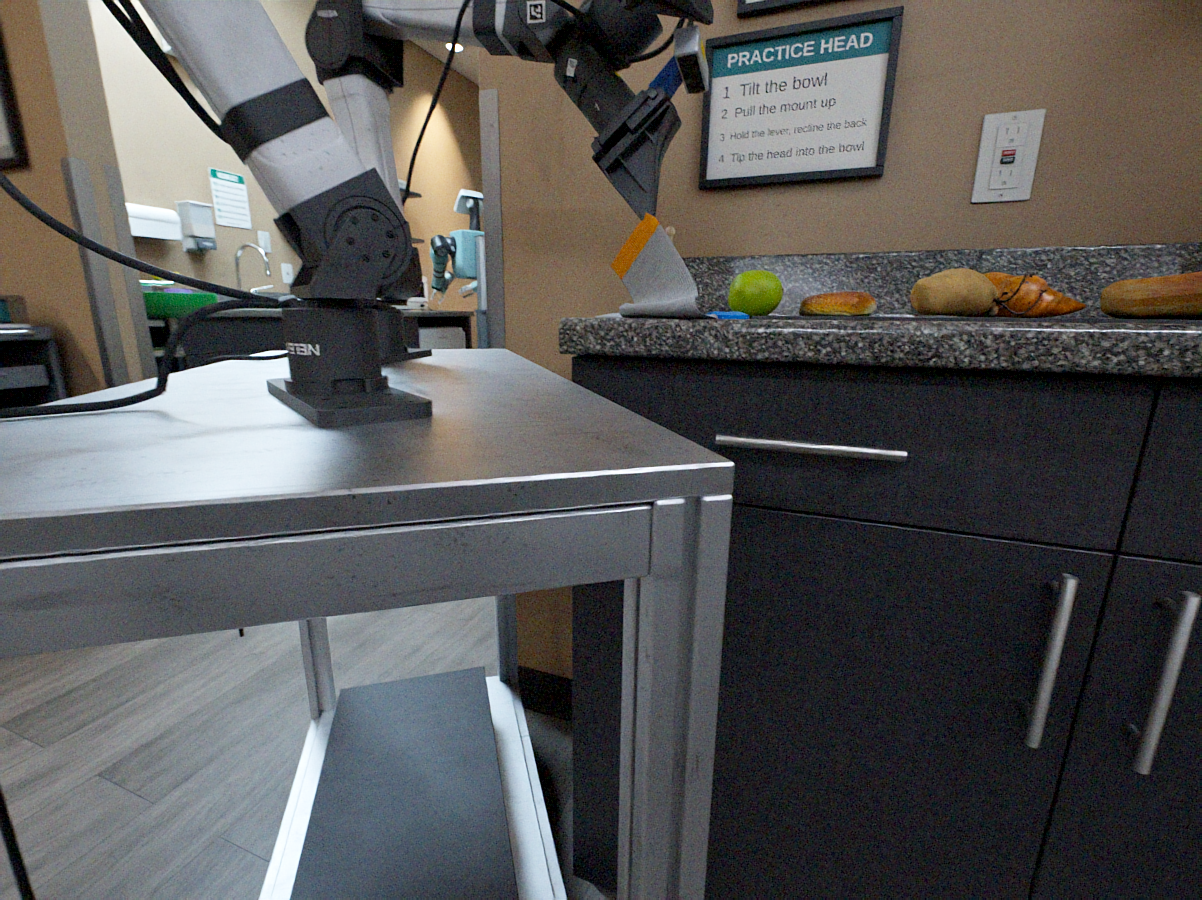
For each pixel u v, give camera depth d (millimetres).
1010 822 565
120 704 1308
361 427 325
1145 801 516
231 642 1555
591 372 627
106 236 1591
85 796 1060
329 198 357
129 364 1675
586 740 748
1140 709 501
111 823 1005
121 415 356
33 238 1635
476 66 4621
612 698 716
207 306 375
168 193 2765
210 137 2924
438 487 220
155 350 1949
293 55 3315
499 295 1105
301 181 346
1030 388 479
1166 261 714
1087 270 745
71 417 348
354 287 369
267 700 1325
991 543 516
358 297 372
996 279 655
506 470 239
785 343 516
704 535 260
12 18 1458
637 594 286
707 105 880
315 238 357
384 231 374
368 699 962
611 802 756
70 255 1588
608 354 585
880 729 594
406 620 1673
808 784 640
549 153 1006
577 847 798
